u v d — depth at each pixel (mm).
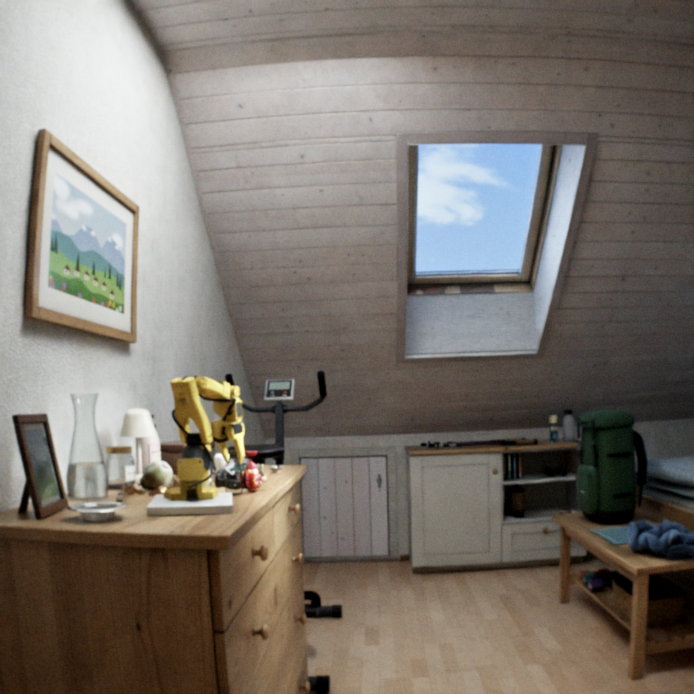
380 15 1952
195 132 2385
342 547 4038
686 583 2951
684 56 2073
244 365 3509
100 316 1600
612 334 3324
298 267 2960
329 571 3800
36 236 1239
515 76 2197
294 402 3794
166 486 1450
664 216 2686
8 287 1165
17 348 1198
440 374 3589
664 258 2886
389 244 2856
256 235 2805
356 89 2255
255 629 1166
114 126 1705
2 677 952
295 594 1781
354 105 2308
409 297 3477
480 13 1932
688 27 1905
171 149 2255
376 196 2645
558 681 2033
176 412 1243
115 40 1669
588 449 2800
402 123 2369
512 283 3489
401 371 3566
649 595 2402
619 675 2008
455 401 3793
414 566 3610
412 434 4069
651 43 2025
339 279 3020
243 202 2662
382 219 2741
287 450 4102
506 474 3805
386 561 4007
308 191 2623
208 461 1253
